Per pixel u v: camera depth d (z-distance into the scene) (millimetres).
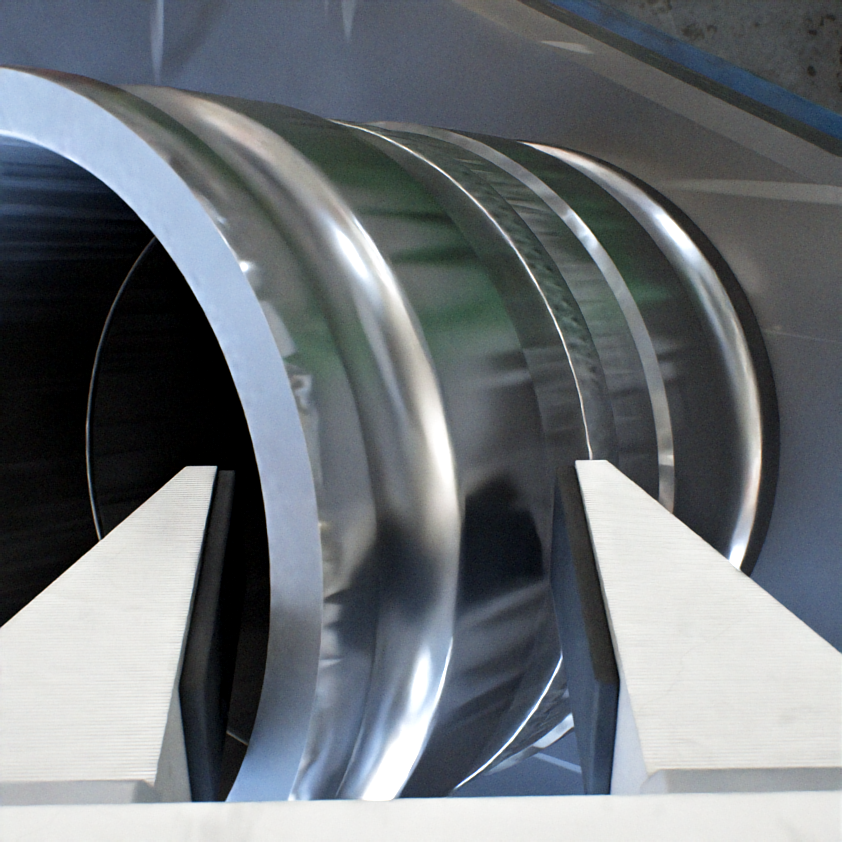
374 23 237
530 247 162
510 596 142
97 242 188
